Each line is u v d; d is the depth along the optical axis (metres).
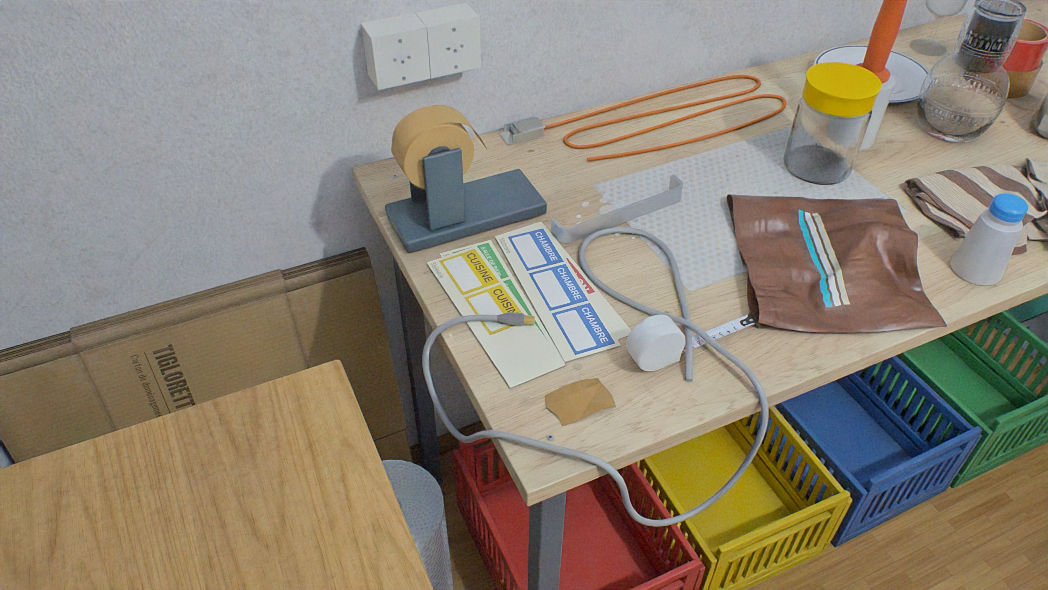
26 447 1.190
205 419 0.713
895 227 1.029
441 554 1.250
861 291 0.983
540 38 1.200
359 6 1.051
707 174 1.182
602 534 1.618
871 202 1.095
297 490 0.663
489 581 1.555
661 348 0.887
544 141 1.240
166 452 0.688
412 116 0.988
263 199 1.172
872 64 1.158
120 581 0.606
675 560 1.464
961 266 1.021
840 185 1.165
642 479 1.494
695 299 0.996
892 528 1.641
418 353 1.413
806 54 1.441
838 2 1.415
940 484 1.658
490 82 1.211
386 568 0.615
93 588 0.602
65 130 0.991
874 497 1.533
